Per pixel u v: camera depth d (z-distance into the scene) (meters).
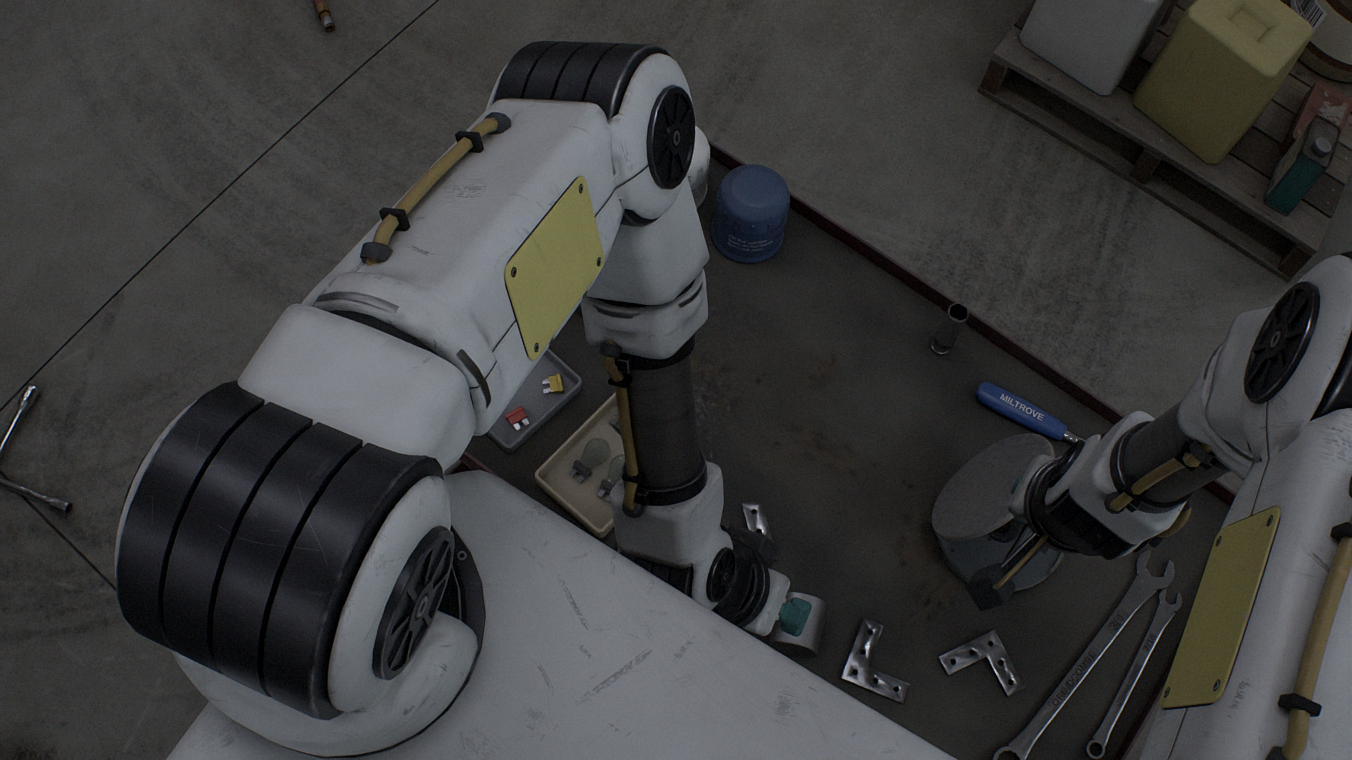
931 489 1.132
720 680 0.526
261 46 2.356
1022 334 2.148
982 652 1.061
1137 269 2.222
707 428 1.148
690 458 0.731
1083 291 2.194
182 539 0.385
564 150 0.521
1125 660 1.067
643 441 0.717
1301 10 2.261
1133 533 0.683
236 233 2.164
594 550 0.549
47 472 1.947
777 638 1.027
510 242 0.483
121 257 2.132
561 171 0.514
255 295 2.111
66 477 1.945
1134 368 2.130
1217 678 0.376
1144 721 1.023
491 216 0.488
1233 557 0.409
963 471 1.120
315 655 0.382
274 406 0.420
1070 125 2.342
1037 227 2.250
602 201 0.546
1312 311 0.410
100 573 1.887
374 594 0.391
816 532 1.109
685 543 0.740
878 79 2.383
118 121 2.264
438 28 2.390
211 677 0.454
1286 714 0.356
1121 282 2.207
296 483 0.393
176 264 2.131
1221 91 2.050
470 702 0.517
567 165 0.518
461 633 0.482
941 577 1.094
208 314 2.090
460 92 2.321
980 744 1.030
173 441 0.395
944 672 1.057
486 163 0.522
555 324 0.522
